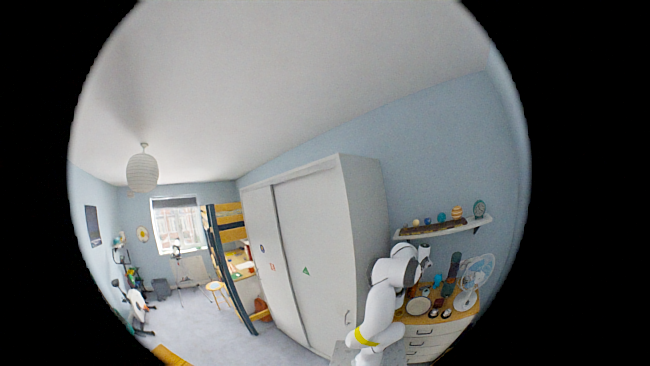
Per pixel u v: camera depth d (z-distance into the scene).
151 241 1.665
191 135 0.884
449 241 0.551
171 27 0.151
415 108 0.761
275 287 1.050
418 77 0.569
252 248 1.325
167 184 2.264
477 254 0.302
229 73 0.485
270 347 0.777
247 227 1.366
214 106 0.673
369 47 0.423
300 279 0.831
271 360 0.549
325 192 0.680
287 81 0.630
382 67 0.544
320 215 0.705
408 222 0.832
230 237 1.297
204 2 0.133
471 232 0.410
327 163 0.627
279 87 0.666
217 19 0.220
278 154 1.908
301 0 0.221
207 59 0.368
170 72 0.329
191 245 2.431
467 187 0.488
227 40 0.321
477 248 0.321
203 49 0.315
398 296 0.521
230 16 0.228
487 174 0.343
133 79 0.215
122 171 0.883
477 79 0.262
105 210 0.688
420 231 0.653
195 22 0.190
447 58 0.316
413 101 0.763
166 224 2.146
